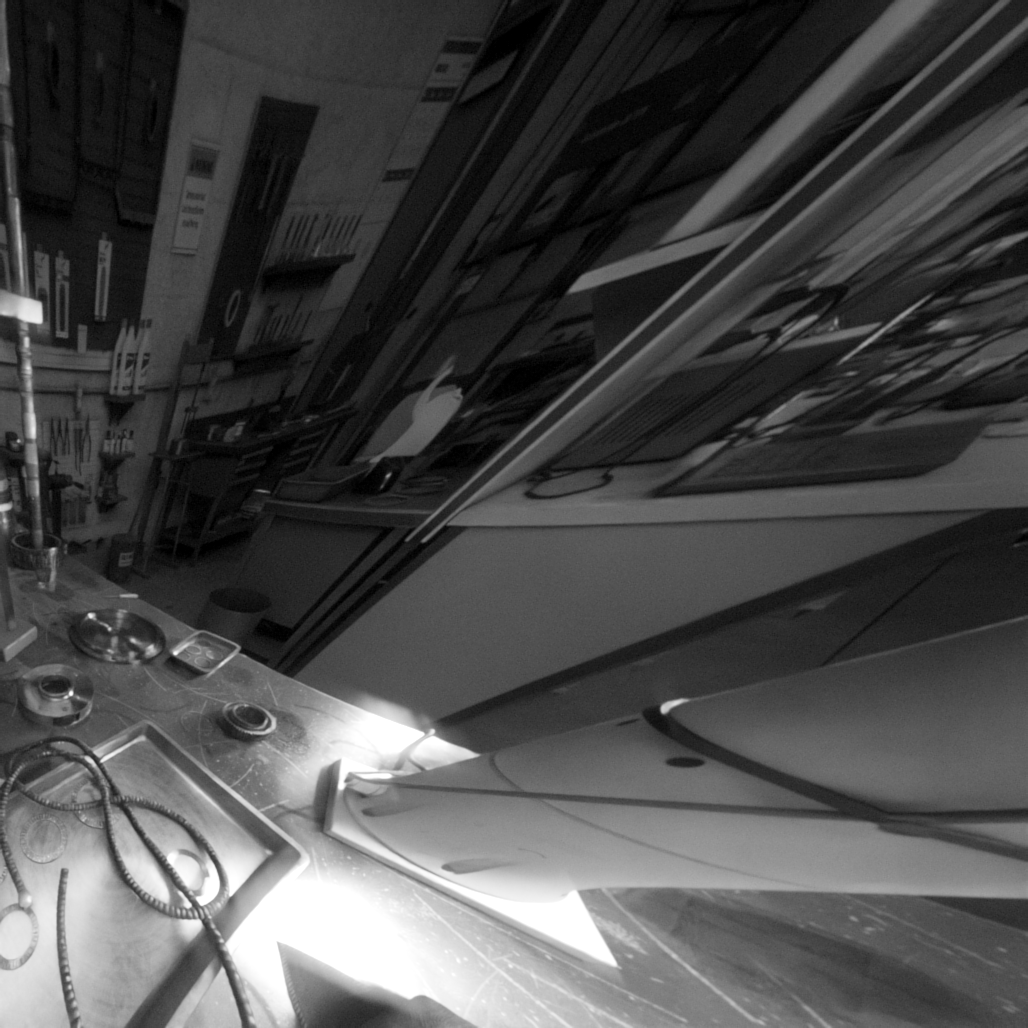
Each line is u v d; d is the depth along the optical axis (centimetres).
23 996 29.0
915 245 177.5
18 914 33.0
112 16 181.6
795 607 111.7
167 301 239.9
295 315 307.8
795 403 152.6
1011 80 97.1
